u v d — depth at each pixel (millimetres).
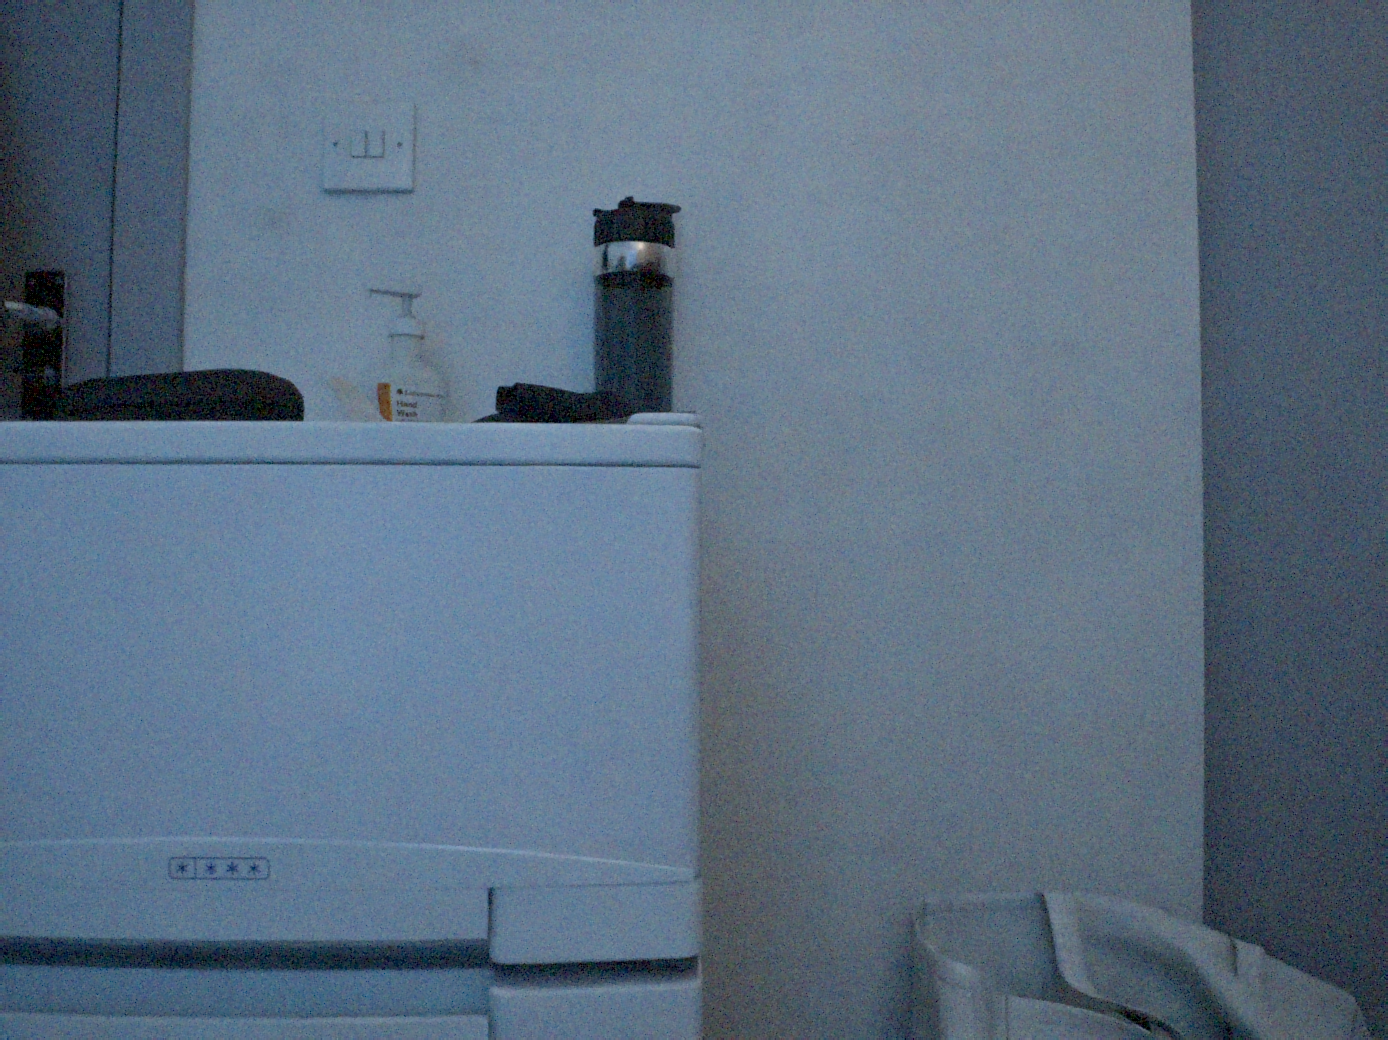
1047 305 1091
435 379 976
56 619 540
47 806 538
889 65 1090
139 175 1040
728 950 1061
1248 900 1114
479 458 553
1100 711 1083
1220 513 1138
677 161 1078
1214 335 1144
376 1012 571
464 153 1069
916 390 1083
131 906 536
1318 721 1088
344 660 546
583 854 554
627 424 597
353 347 1059
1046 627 1082
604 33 1078
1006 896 1044
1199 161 1154
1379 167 1070
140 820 538
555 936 550
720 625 1068
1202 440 1148
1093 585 1085
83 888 536
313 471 547
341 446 547
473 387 1064
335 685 545
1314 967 1082
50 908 535
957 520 1081
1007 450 1085
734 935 1061
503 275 1068
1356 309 1079
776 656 1070
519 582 554
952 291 1087
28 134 1052
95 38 1058
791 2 1087
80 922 536
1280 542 1109
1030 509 1085
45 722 539
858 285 1083
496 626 552
